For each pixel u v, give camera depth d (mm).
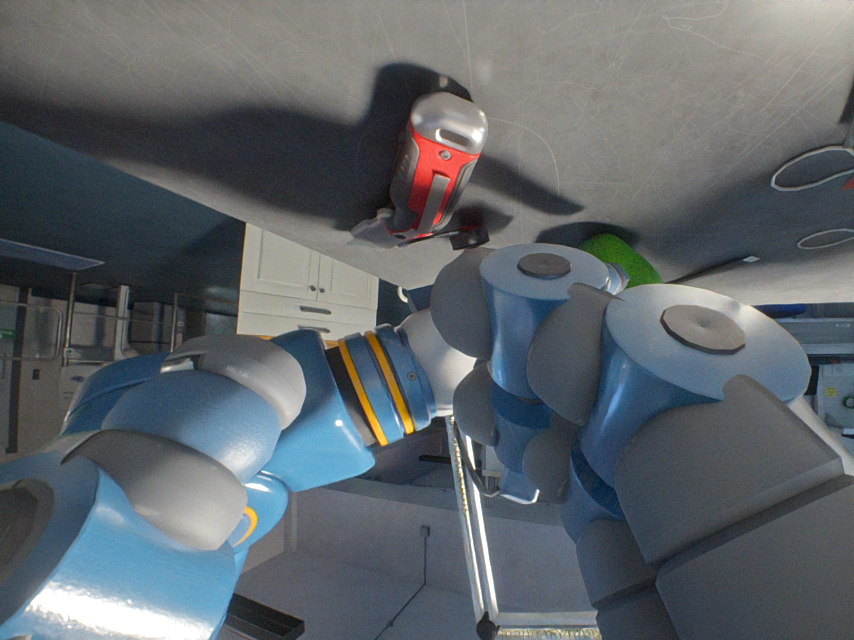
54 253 2159
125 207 1579
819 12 76
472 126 106
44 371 3294
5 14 65
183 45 85
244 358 52
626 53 93
